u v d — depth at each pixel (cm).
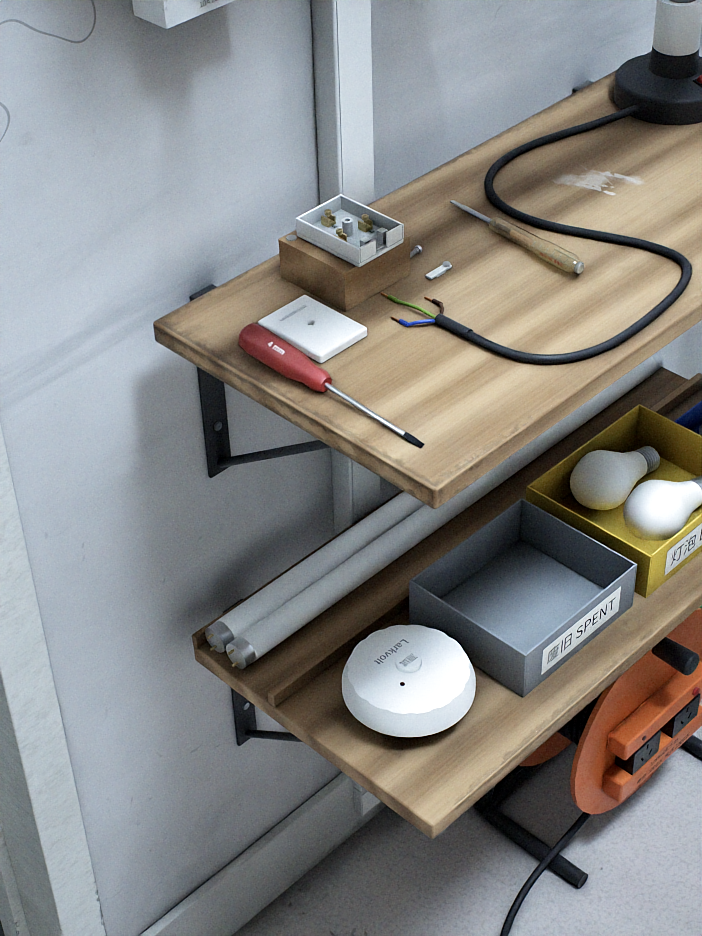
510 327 117.2
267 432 139.7
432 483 103.9
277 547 148.3
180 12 107.3
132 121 113.0
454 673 131.1
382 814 183.4
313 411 110.2
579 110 142.9
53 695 133.7
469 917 172.5
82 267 115.7
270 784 165.9
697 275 121.8
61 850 144.0
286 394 111.7
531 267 123.4
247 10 116.3
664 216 128.6
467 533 151.0
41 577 126.9
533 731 132.1
